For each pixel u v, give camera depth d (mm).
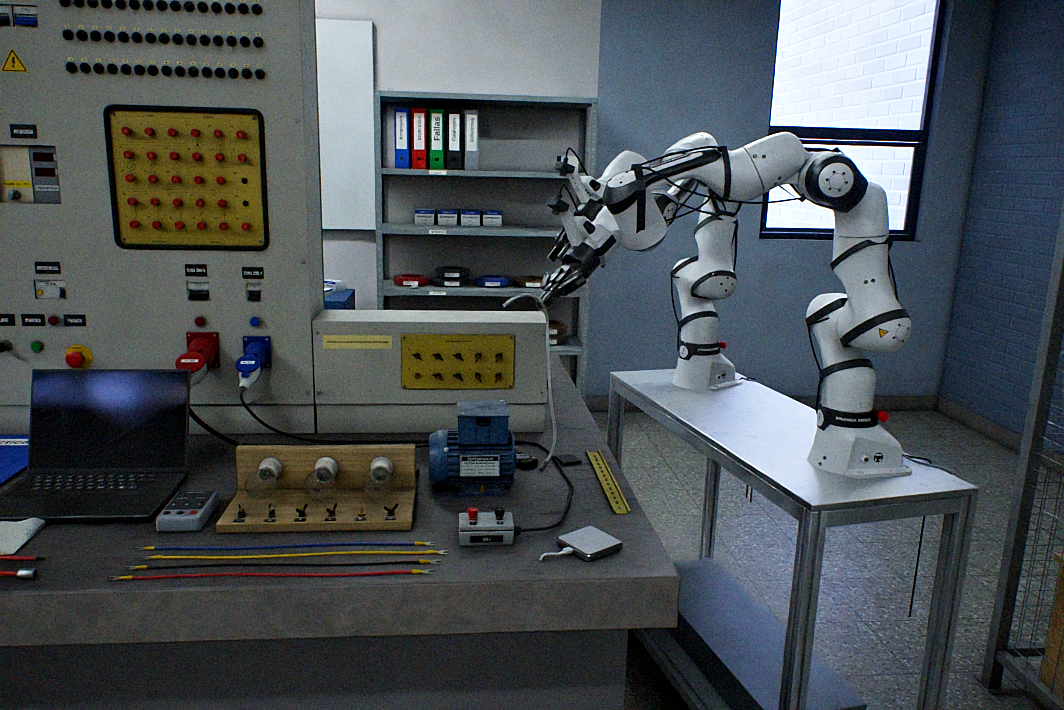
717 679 2196
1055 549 3438
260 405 2041
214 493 1608
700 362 2455
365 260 4866
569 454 1942
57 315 1938
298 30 1846
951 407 5266
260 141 1889
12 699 1403
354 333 2015
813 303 1857
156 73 1835
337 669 1447
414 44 4614
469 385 2069
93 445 1737
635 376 2605
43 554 1410
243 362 1906
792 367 5273
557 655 1481
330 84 4580
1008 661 2403
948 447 4699
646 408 2394
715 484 2825
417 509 1632
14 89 1820
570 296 4603
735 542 3425
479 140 4767
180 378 1767
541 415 2116
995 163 4859
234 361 2004
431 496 1698
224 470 1810
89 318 1949
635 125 4830
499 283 4678
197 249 1932
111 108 1844
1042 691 2264
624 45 4720
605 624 1396
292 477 1659
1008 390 4738
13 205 1875
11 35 1794
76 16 1797
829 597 3000
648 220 1733
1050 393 2274
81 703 1416
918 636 2761
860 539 3484
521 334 2055
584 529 1529
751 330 5190
